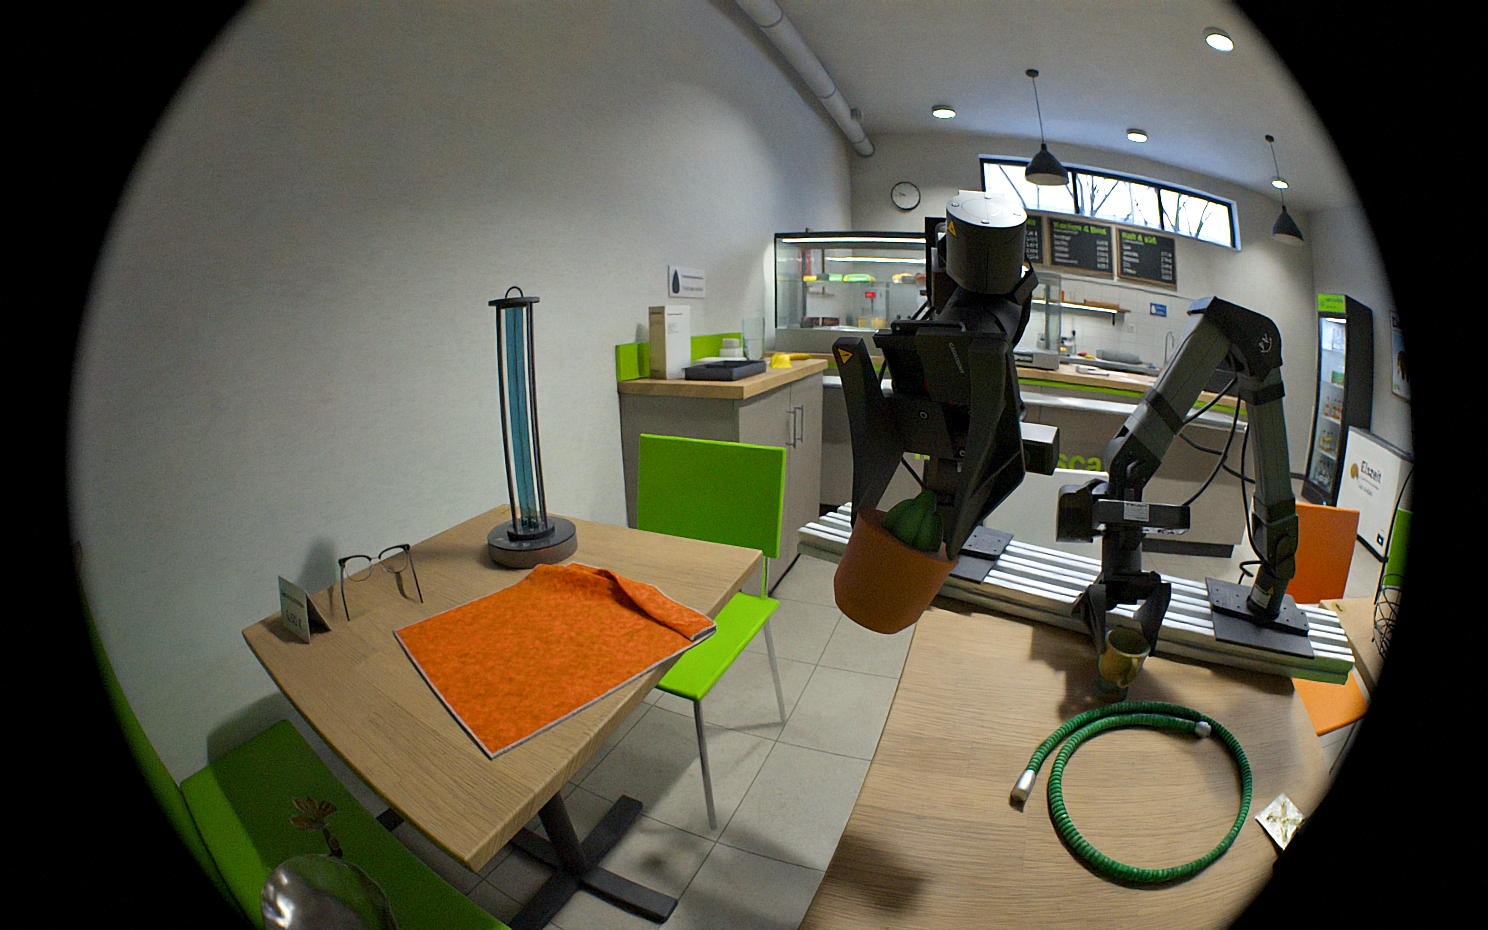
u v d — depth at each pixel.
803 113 3.269
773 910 0.823
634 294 1.772
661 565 0.840
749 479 1.275
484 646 0.589
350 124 0.692
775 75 2.724
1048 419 2.383
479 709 0.475
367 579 0.729
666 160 1.821
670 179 1.869
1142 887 0.207
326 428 0.814
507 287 1.239
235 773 0.466
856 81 3.251
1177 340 3.748
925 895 0.274
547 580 0.749
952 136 4.178
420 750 0.402
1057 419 2.362
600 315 1.617
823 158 3.800
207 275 0.497
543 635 0.626
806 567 2.457
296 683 0.444
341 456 0.855
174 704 0.412
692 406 1.663
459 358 1.131
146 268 0.352
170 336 0.445
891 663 1.710
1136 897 0.201
